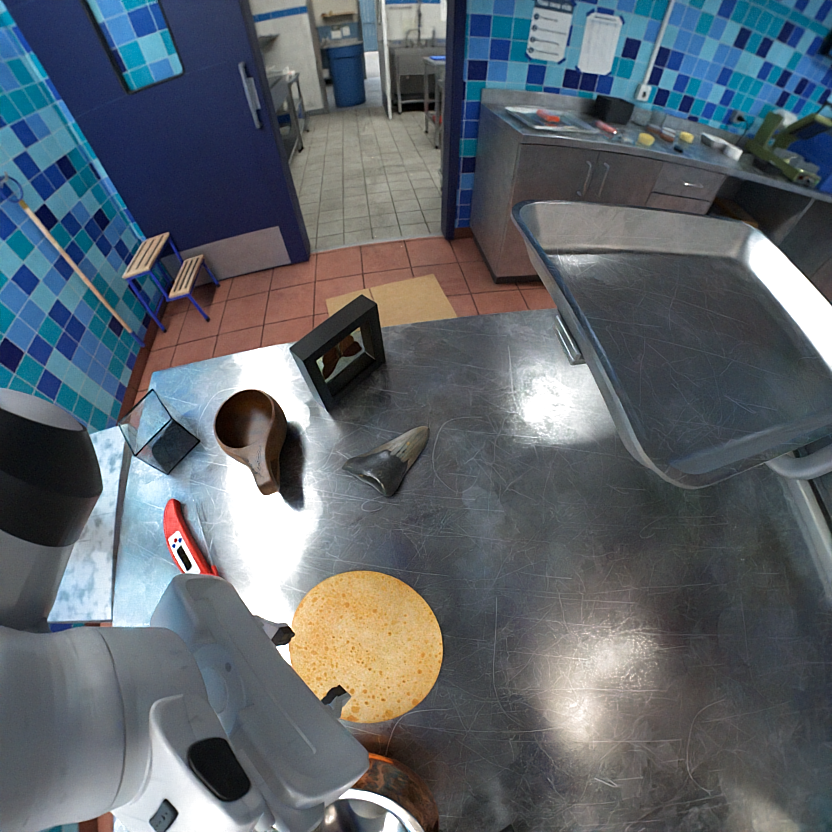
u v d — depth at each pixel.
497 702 0.296
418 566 0.377
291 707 0.171
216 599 0.227
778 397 0.214
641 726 0.263
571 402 0.481
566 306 0.204
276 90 2.140
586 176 1.274
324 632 0.337
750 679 0.266
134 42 0.804
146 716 0.093
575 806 0.225
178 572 0.365
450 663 0.321
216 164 1.374
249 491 0.423
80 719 0.073
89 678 0.085
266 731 0.140
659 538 0.376
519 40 1.097
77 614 0.386
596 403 0.479
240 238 1.796
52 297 1.011
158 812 0.076
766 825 0.176
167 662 0.120
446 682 0.310
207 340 1.764
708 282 0.287
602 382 0.201
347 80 3.928
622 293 0.271
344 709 0.292
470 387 0.496
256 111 1.205
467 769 0.258
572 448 0.445
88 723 0.074
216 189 1.492
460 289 1.892
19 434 0.098
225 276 2.003
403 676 0.312
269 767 0.121
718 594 0.329
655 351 0.238
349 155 3.050
